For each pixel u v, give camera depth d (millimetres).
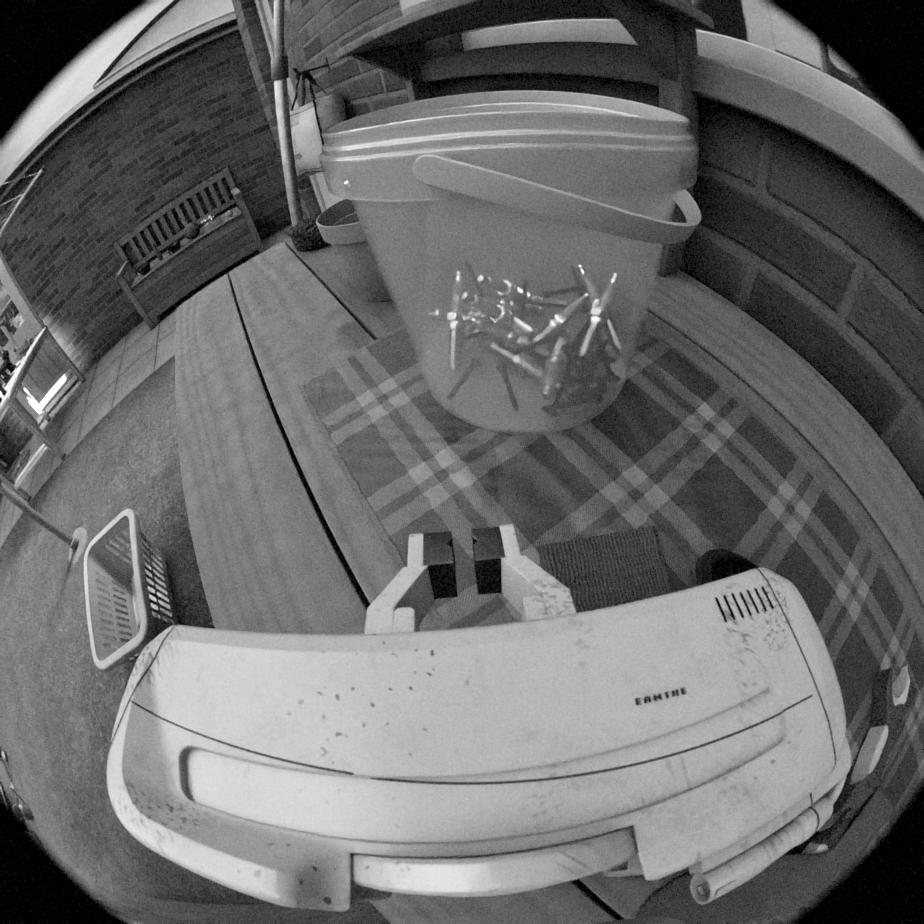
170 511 1364
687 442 243
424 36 292
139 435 1690
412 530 239
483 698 75
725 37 110
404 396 299
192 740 61
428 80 410
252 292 461
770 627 74
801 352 283
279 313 408
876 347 186
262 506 265
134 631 1052
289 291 435
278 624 217
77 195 1328
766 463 224
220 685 76
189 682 75
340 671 82
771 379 263
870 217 117
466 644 87
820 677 56
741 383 265
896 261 116
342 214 348
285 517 258
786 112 108
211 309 466
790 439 230
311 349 355
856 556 169
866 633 138
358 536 243
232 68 1404
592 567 207
